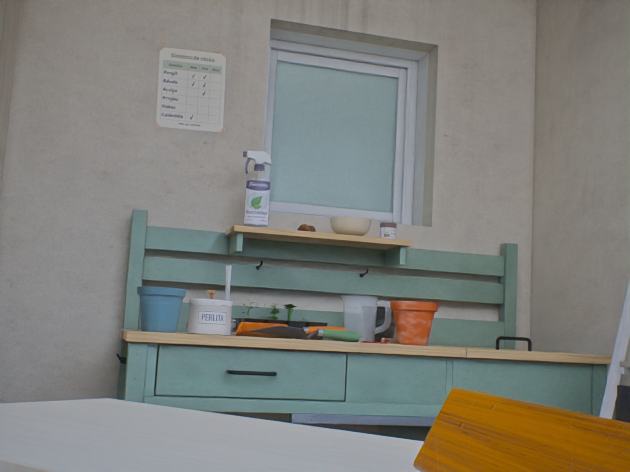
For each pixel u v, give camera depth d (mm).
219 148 2487
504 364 2073
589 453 286
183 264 2369
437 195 2672
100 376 2321
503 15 2814
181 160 2451
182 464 747
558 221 2597
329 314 2462
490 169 2736
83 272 2338
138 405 1260
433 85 2745
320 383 1933
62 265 2324
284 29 2667
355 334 2032
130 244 2322
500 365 2070
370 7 2678
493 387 2058
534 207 2750
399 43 2738
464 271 2614
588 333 2387
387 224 2451
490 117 2757
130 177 2404
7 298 2274
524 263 2734
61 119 2367
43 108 2356
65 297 2317
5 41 2122
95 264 2350
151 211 2410
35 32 2372
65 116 2371
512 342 2621
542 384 2097
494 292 2636
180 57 2483
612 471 269
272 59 2767
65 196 2347
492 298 2631
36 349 2281
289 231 2306
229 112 2508
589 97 2487
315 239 2366
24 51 2358
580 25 2570
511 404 360
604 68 2423
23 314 2281
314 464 788
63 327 2307
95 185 2373
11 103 2333
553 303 2585
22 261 2296
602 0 2463
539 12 2830
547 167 2690
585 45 2532
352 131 2837
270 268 2439
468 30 2770
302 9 2611
